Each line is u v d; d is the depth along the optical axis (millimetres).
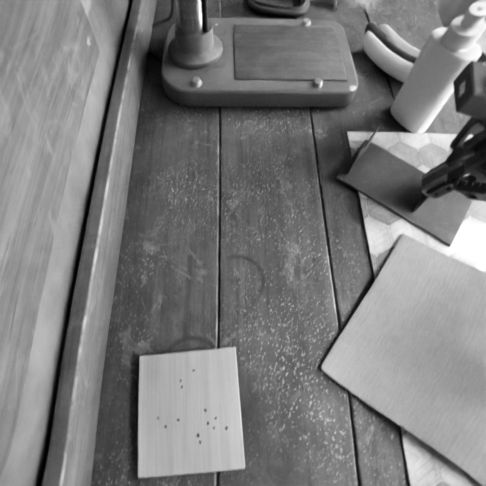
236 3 652
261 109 536
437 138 517
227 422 347
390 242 442
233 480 334
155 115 528
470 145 347
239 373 376
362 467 341
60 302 327
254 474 337
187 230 448
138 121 522
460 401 334
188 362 370
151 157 495
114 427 352
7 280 220
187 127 519
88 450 325
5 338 216
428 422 339
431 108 473
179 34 495
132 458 341
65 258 338
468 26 389
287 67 528
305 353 386
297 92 512
